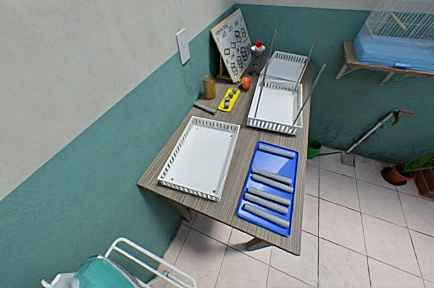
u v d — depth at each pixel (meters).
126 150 0.518
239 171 0.619
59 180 0.357
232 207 0.538
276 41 1.103
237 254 1.099
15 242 0.314
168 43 0.560
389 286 0.972
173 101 0.691
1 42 0.232
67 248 0.421
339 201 1.287
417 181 1.343
